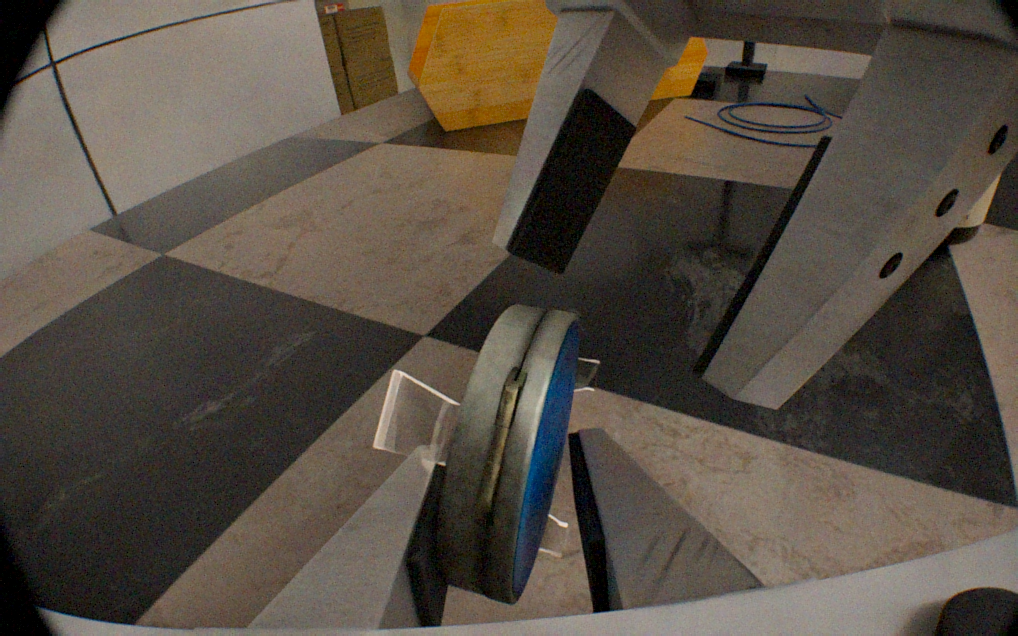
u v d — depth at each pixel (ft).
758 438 0.638
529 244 0.302
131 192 2.020
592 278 0.977
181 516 0.593
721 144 1.572
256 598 0.507
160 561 0.542
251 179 1.642
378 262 1.091
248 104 2.394
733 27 0.327
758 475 0.593
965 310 0.814
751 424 0.658
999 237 1.014
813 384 0.706
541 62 1.854
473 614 0.487
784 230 0.181
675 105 1.995
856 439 0.621
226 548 0.556
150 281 1.112
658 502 0.224
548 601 0.494
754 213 1.160
